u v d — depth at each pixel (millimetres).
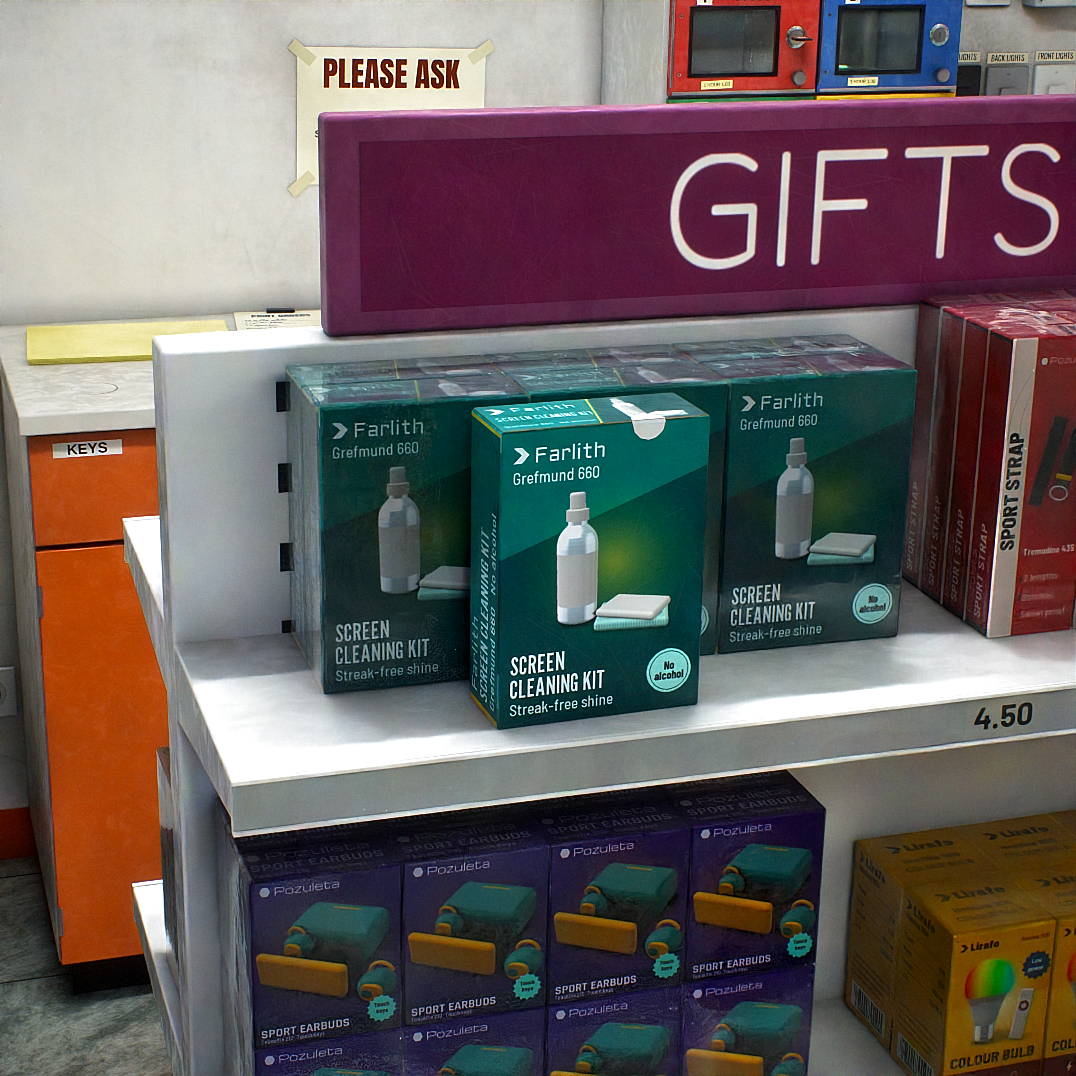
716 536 1231
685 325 1298
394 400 1153
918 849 1436
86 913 2971
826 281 1328
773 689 1208
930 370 1328
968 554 1301
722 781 1325
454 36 3267
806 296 1327
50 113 3121
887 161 1315
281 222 3276
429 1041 1257
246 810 1088
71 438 2752
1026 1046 1372
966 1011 1346
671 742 1153
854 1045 1438
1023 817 1486
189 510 1239
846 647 1272
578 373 1216
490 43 3284
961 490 1303
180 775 1291
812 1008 1483
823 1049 1433
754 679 1221
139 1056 2920
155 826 2961
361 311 1242
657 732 1145
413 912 1226
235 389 1224
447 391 1173
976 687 1215
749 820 1277
